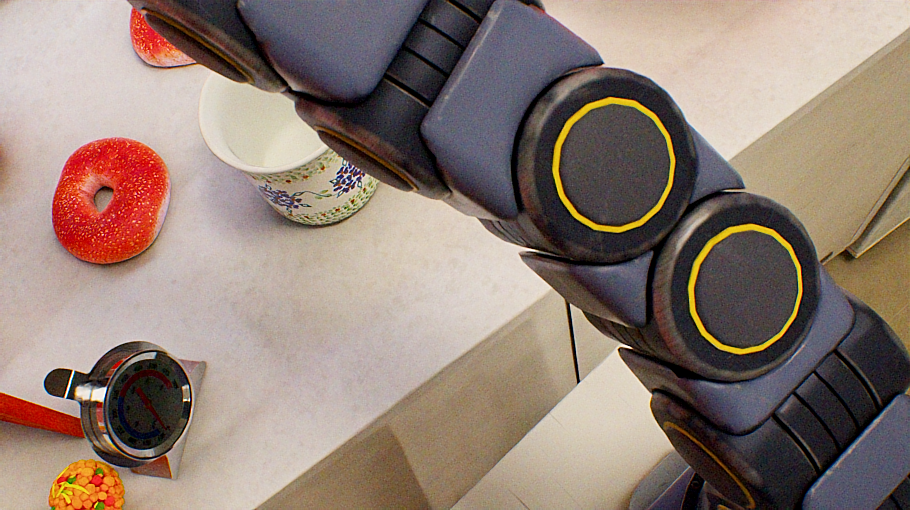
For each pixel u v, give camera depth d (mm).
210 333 563
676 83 571
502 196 240
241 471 527
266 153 589
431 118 231
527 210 239
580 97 237
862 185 993
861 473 286
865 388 280
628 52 585
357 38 224
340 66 224
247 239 583
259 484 523
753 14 579
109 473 518
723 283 249
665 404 290
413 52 231
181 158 615
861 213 1140
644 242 246
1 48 680
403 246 562
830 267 1397
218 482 527
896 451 291
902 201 1192
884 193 1127
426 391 542
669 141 244
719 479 286
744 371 258
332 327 551
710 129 555
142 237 578
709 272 249
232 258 580
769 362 260
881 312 1358
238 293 570
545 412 913
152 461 538
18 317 592
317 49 222
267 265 574
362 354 541
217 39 218
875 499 295
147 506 530
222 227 590
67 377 474
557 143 235
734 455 270
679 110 246
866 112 745
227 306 568
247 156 558
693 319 251
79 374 478
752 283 252
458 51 233
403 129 231
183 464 535
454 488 936
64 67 663
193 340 564
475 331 534
